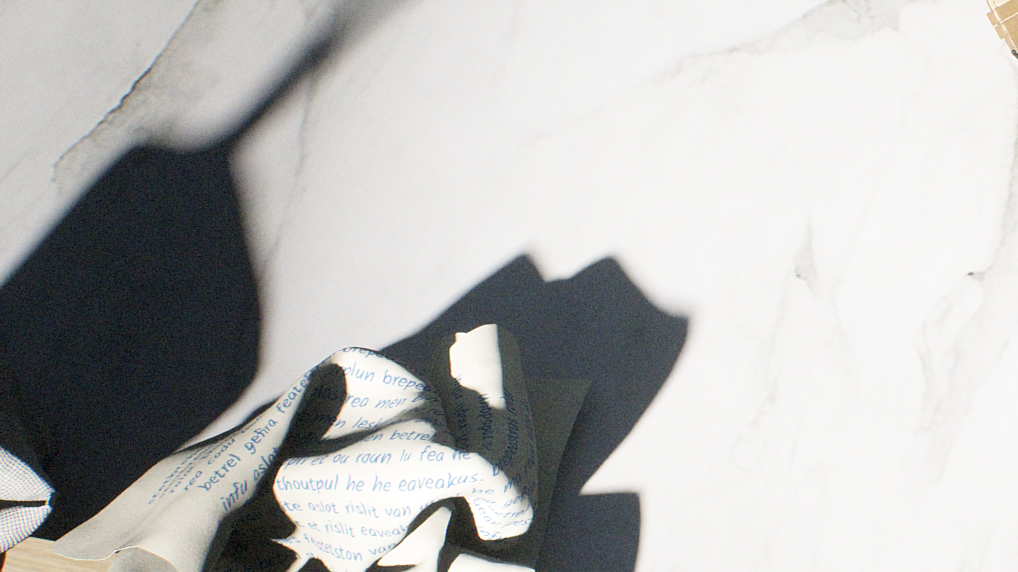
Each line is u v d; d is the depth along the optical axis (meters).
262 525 0.648
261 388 0.706
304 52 0.787
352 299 0.725
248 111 0.771
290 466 0.634
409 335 0.717
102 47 0.789
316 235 0.740
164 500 0.626
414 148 0.761
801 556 0.669
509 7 0.798
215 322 0.720
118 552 0.637
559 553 0.671
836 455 0.690
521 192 0.750
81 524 0.645
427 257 0.735
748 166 0.755
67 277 0.731
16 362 0.712
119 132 0.766
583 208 0.746
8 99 0.775
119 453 0.692
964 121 0.766
